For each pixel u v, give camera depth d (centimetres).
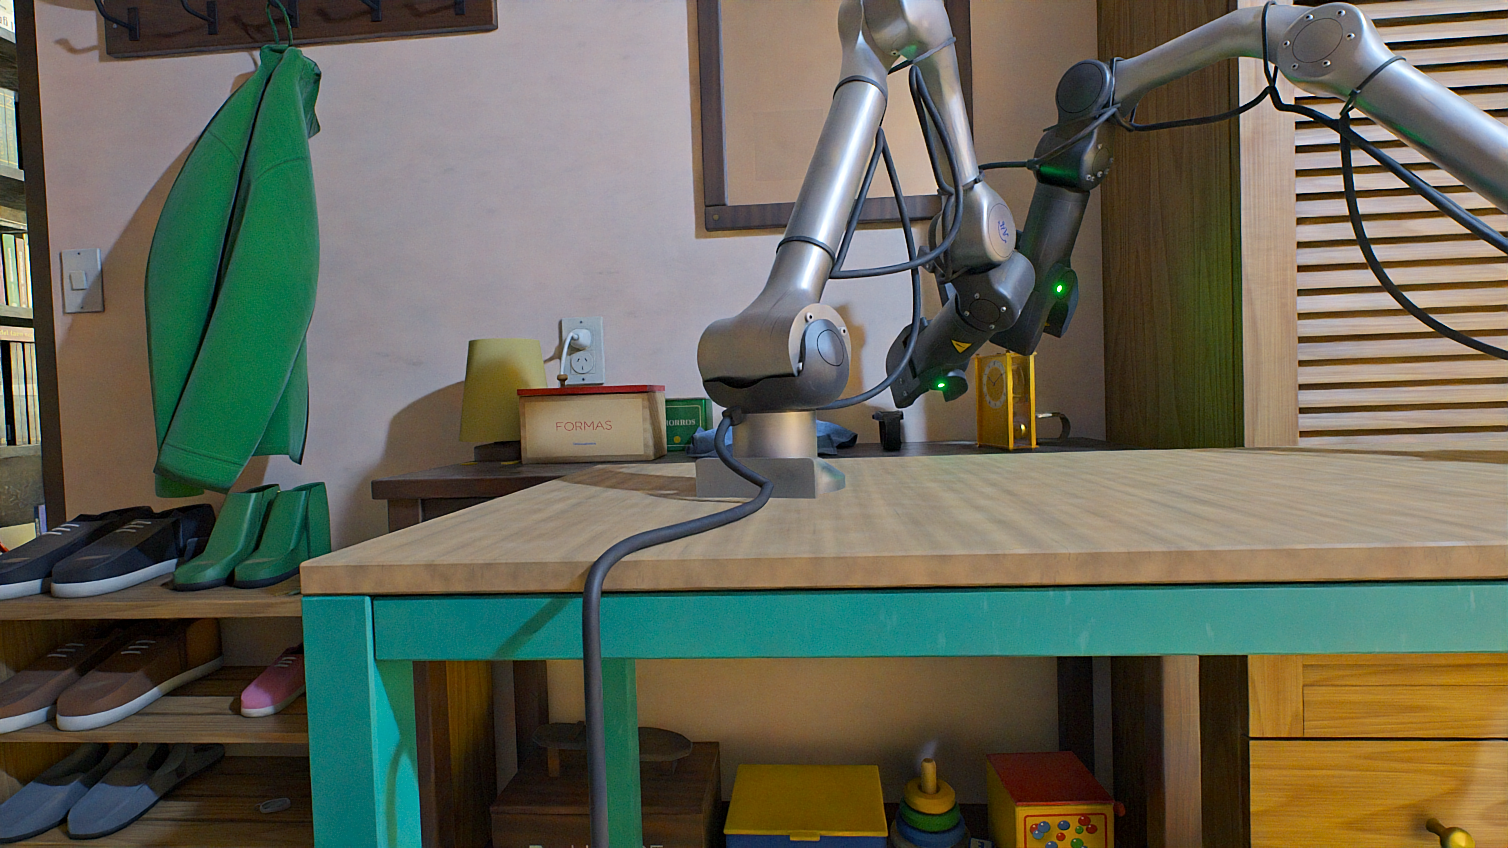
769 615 31.7
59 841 106.0
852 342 122.4
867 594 31.4
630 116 124.2
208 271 109.3
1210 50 72.1
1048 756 104.3
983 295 73.7
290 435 113.4
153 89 130.9
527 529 39.8
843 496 48.3
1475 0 77.8
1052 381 120.0
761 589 32.2
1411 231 78.6
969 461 68.7
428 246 127.8
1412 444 70.4
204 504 129.9
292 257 114.4
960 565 30.9
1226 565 30.1
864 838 95.1
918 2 60.5
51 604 102.9
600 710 29.4
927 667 123.1
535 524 41.4
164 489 104.1
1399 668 80.8
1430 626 29.7
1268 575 30.0
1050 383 120.1
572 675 128.1
